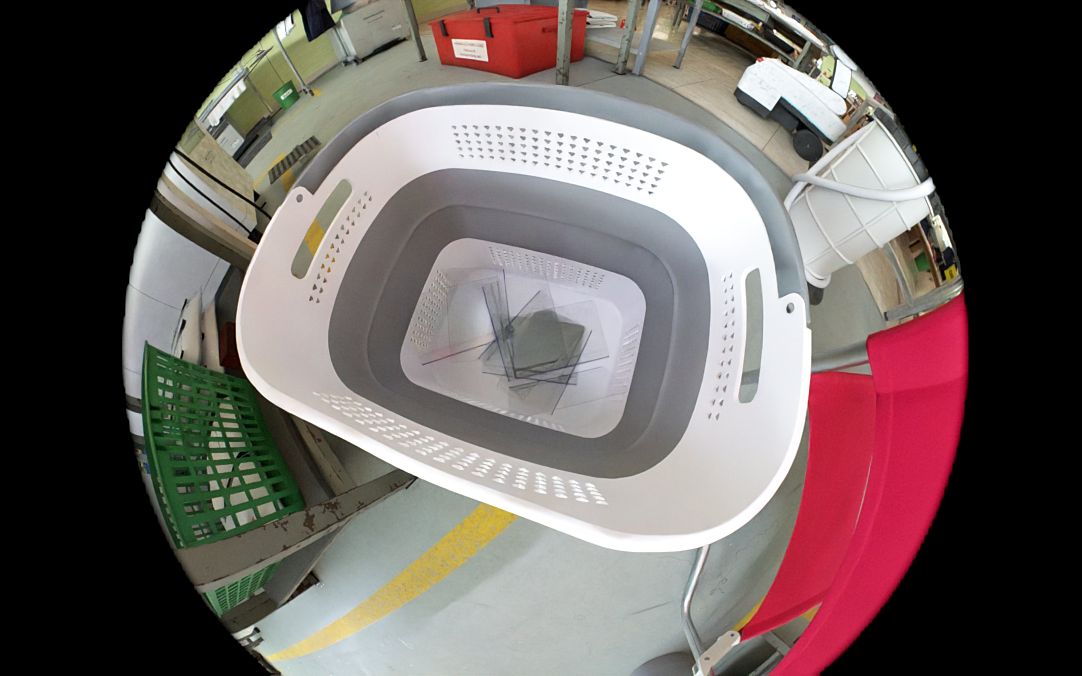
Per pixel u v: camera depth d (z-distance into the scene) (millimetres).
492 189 309
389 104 163
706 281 257
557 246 388
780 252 146
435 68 747
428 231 365
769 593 250
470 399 440
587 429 433
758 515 435
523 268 488
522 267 485
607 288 469
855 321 530
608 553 431
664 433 258
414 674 321
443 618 389
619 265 386
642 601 404
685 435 221
